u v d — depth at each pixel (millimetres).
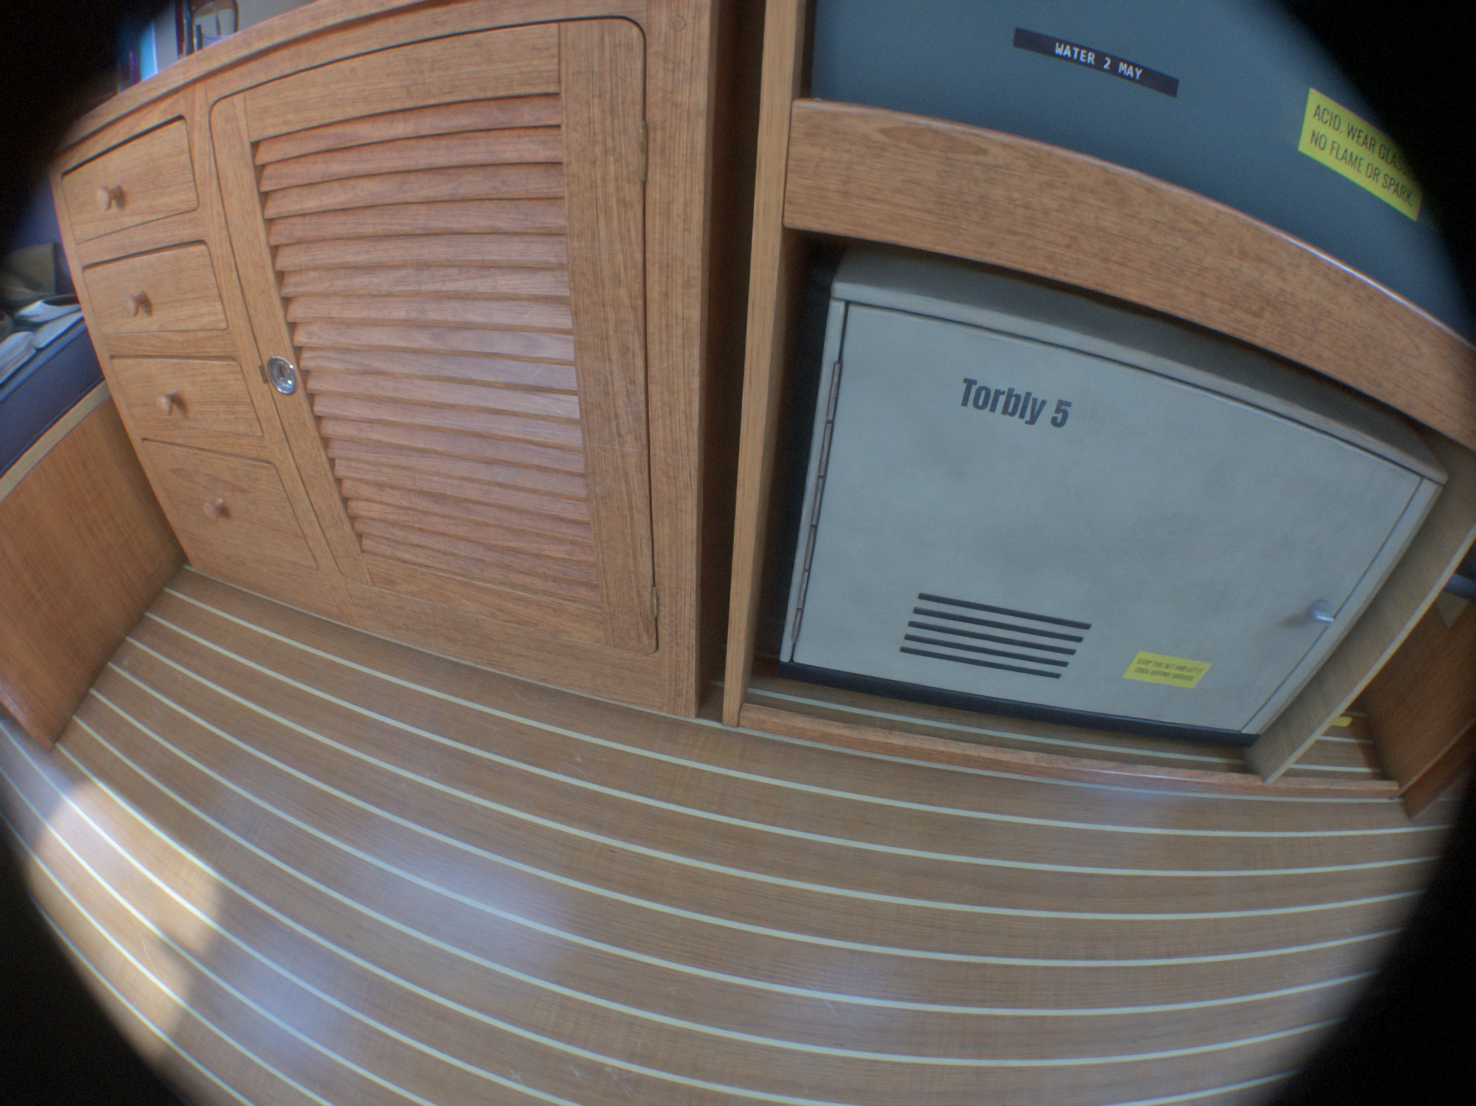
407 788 684
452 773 705
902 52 327
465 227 438
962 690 718
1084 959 555
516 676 809
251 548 793
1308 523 468
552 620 714
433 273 476
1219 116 285
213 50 317
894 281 472
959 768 737
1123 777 694
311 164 420
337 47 340
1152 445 475
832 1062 496
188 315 538
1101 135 326
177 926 497
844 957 578
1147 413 459
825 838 675
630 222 413
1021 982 545
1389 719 683
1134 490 506
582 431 538
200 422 646
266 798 644
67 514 638
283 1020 457
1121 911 591
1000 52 310
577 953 570
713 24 319
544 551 651
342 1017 478
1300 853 602
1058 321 449
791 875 644
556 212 425
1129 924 577
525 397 539
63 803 556
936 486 555
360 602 797
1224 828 650
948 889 629
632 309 457
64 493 627
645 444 533
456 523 662
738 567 599
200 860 565
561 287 462
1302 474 441
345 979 509
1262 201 310
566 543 645
